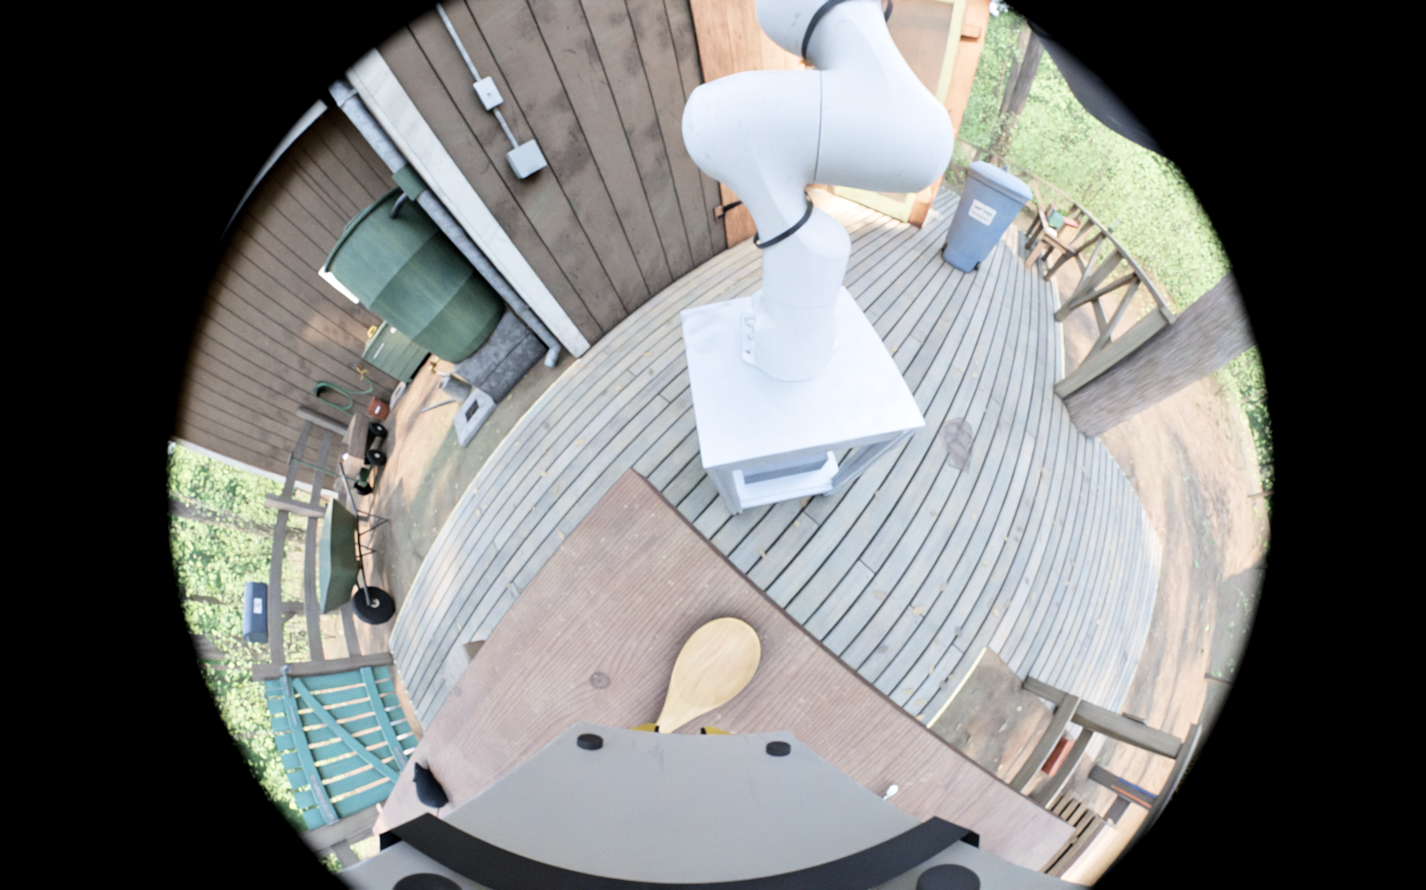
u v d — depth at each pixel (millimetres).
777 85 69
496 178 412
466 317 837
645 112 501
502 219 548
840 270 232
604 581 167
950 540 789
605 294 1158
